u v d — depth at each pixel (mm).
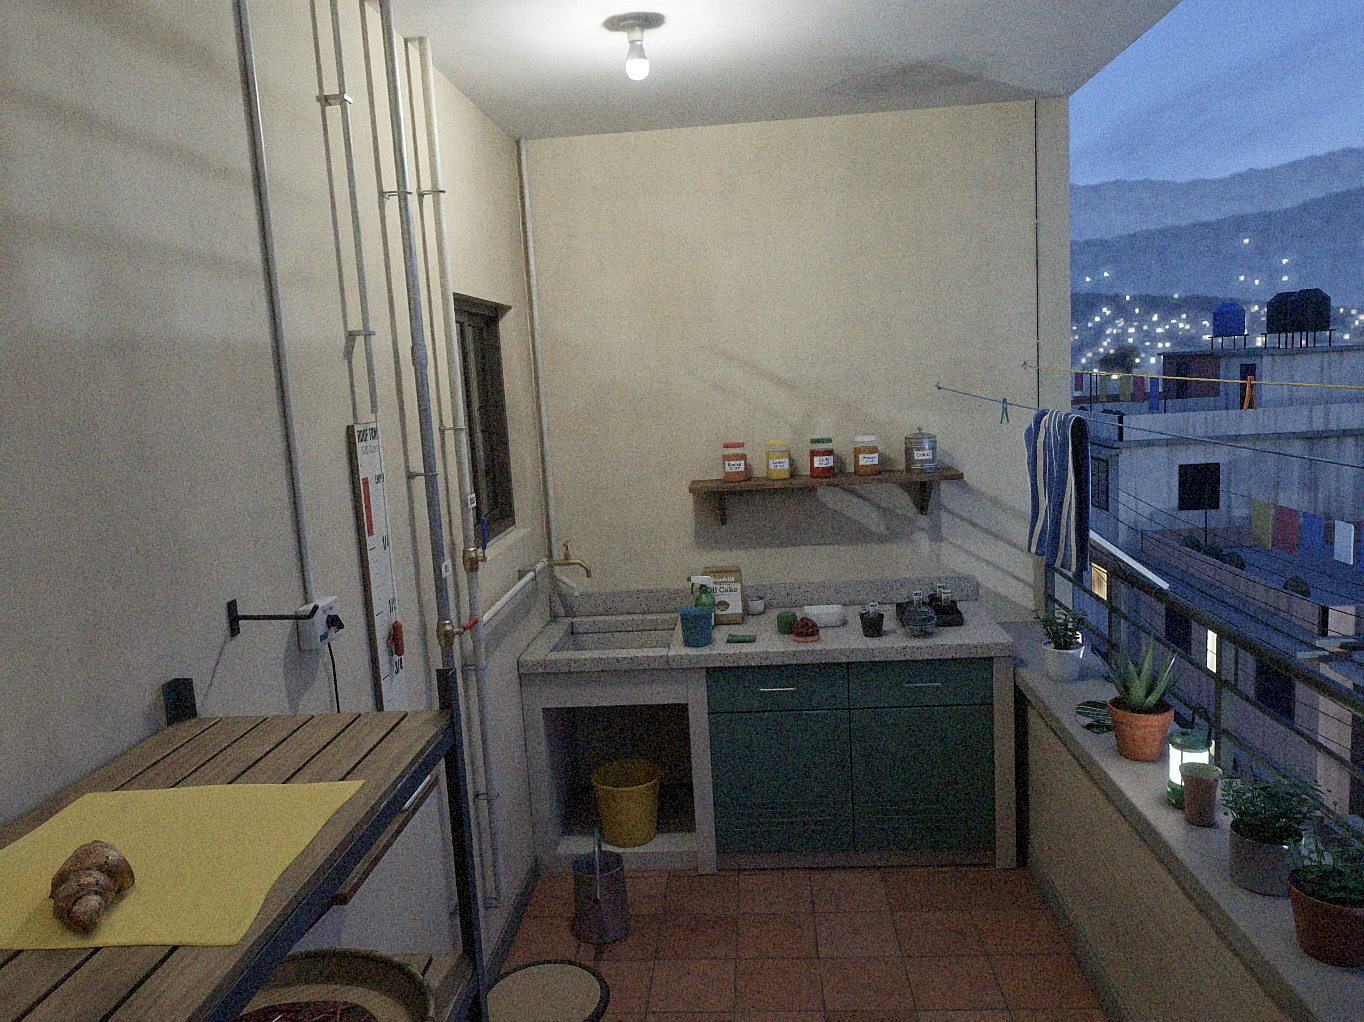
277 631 1805
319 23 2117
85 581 1300
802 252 3851
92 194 1352
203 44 1652
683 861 3642
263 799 1150
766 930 3225
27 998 791
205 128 1646
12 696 1165
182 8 1595
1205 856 2094
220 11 1712
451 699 1403
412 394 2581
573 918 3366
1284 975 1693
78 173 1326
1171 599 2715
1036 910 3247
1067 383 3849
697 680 3500
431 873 2546
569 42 2764
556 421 4013
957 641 3416
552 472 4043
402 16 2495
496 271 3506
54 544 1246
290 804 1132
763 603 3943
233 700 1645
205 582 1580
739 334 3912
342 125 2145
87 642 1298
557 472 4042
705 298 3902
